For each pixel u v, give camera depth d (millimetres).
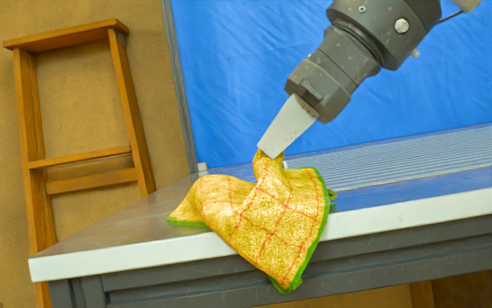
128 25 1942
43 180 1934
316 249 544
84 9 1952
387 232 538
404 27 563
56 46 1936
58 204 1987
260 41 1444
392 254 549
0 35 1979
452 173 649
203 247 542
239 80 1441
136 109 1914
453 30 1397
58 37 1835
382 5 561
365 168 852
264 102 1449
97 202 1975
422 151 961
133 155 1816
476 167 656
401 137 1416
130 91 1873
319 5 1420
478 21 1394
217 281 564
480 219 531
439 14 584
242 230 514
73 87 1966
